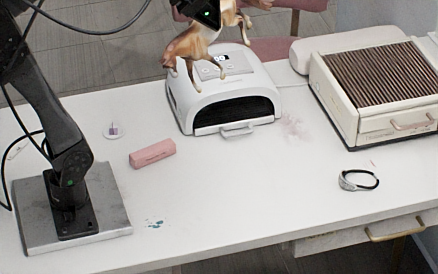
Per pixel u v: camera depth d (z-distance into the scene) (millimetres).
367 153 1763
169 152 1748
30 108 1874
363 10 2634
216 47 1879
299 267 2560
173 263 1557
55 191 1569
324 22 3599
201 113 1842
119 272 1532
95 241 1567
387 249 2615
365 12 2623
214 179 1702
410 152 1766
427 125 1728
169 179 1701
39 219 1587
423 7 2251
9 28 1320
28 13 3656
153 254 1548
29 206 1613
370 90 1779
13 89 3235
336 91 1768
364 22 2644
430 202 1665
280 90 1926
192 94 1769
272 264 2570
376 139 1763
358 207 1642
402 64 1848
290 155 1757
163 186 1686
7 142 1785
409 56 1866
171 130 1817
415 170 1723
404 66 1841
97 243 1568
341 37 1969
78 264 1528
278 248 2621
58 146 1496
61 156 1508
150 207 1641
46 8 3686
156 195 1666
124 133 1809
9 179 1698
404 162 1742
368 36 1973
